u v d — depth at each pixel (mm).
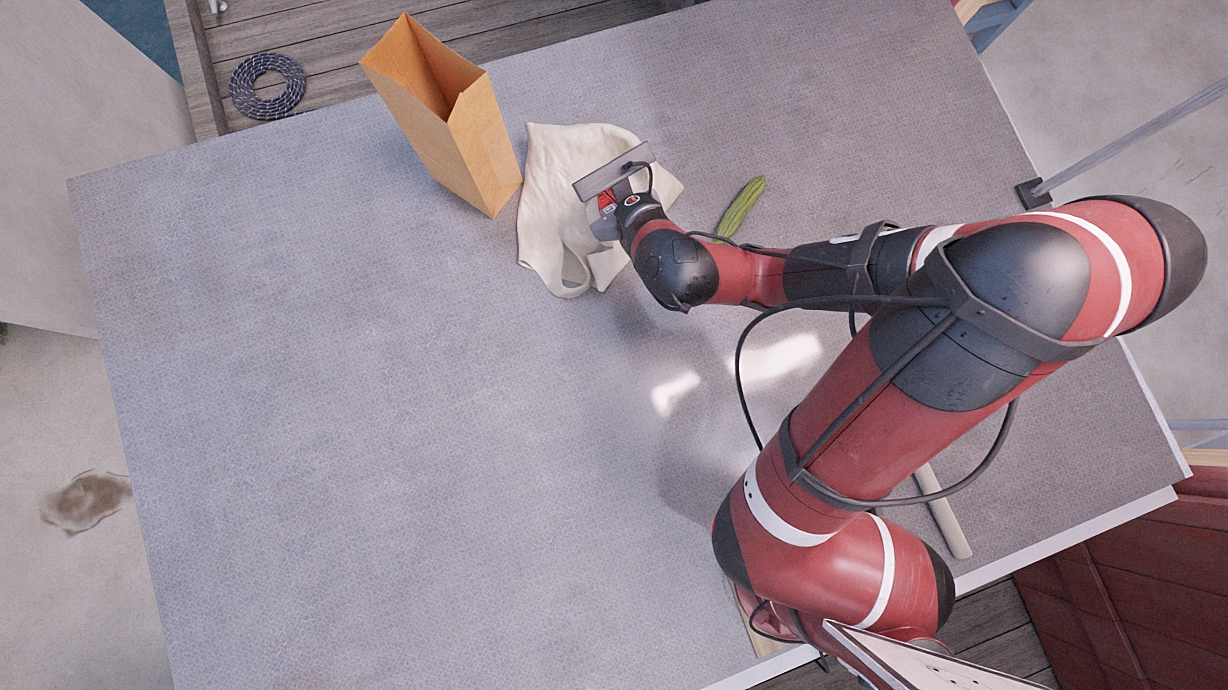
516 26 1902
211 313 947
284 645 862
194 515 888
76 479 1560
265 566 881
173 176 986
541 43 1897
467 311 975
